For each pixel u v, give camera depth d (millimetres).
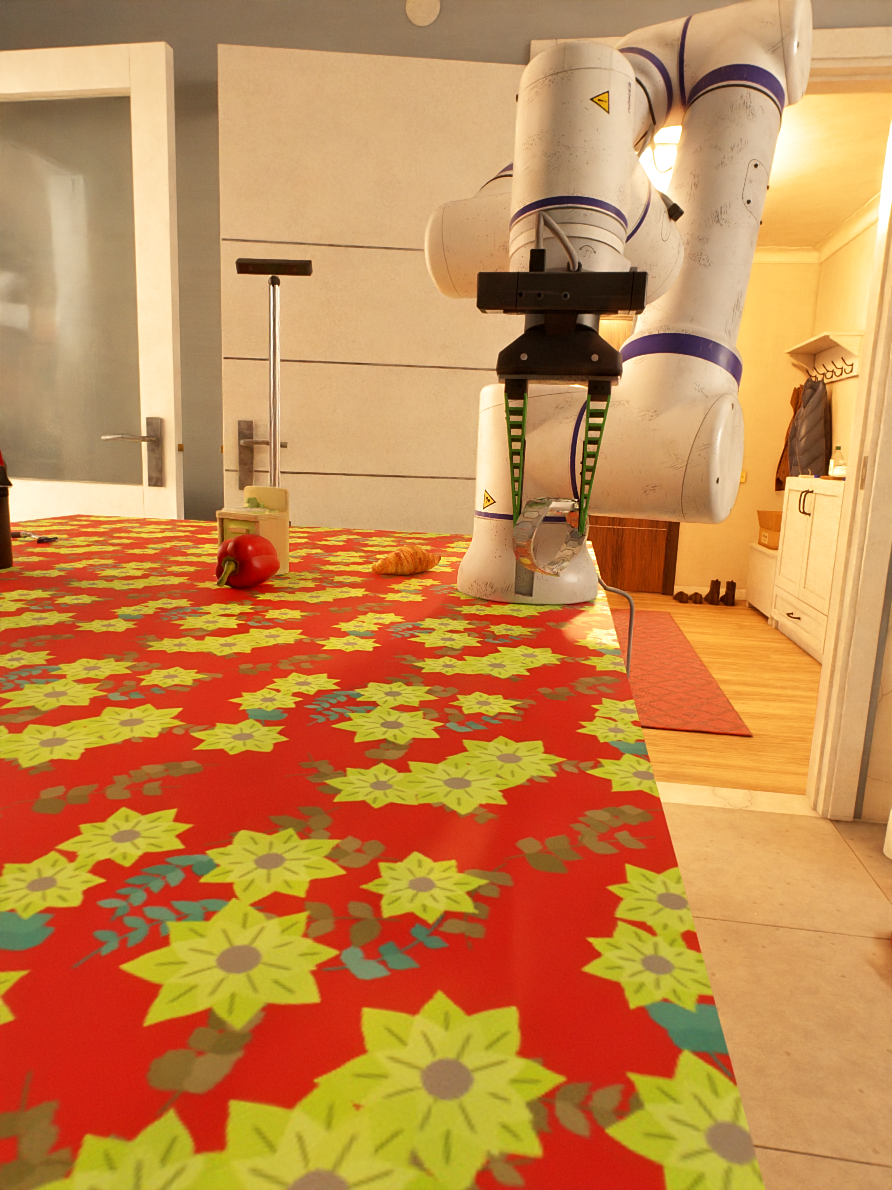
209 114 2206
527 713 586
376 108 1992
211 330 2312
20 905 323
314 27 2125
